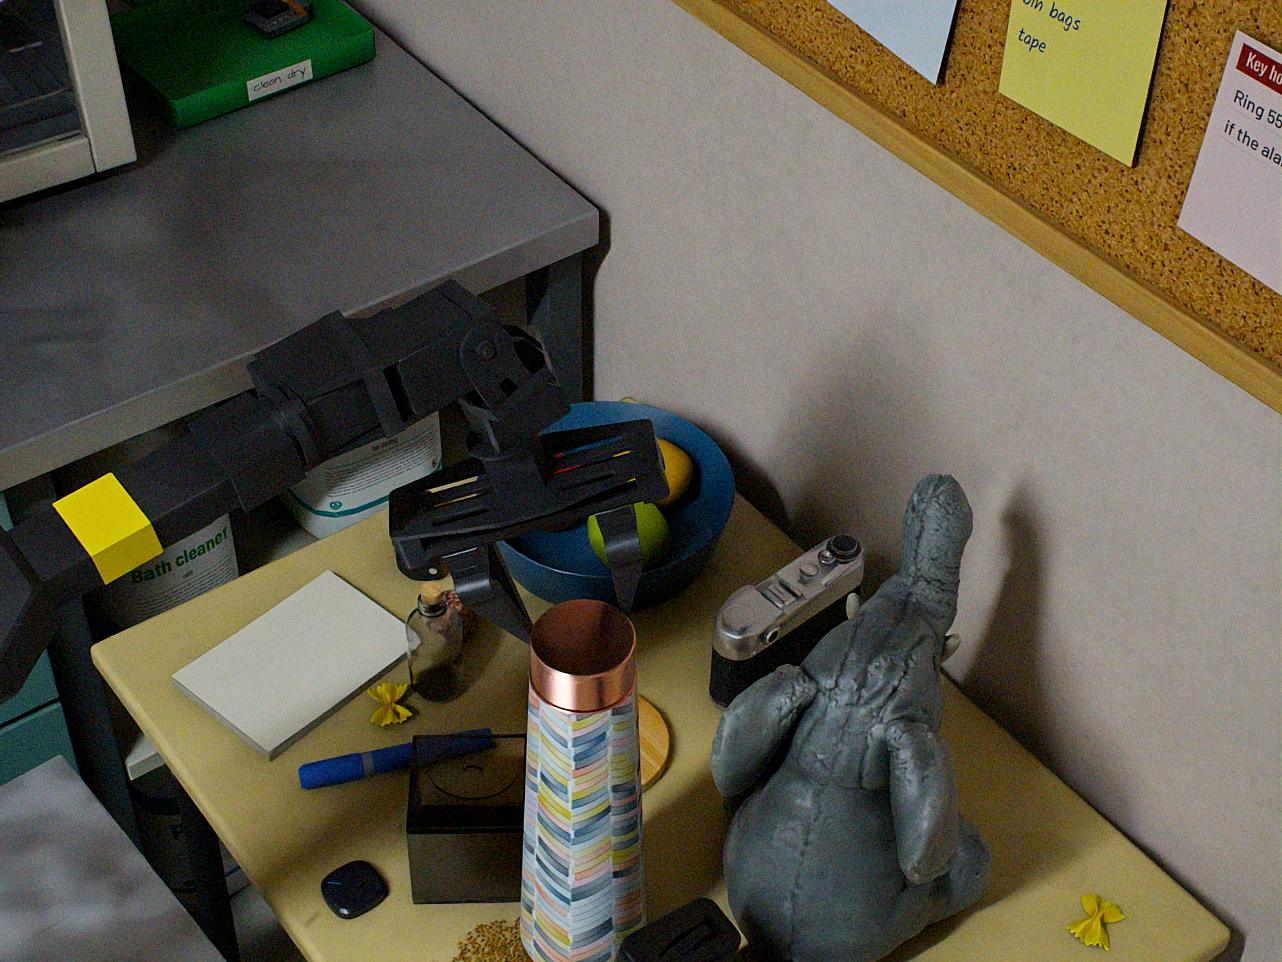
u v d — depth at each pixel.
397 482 1.864
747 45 1.357
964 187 1.230
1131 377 1.203
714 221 1.513
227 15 1.819
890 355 1.395
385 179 1.640
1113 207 1.142
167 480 0.943
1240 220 1.062
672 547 1.552
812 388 1.495
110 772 1.677
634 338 1.692
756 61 1.387
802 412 1.520
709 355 1.600
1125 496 1.251
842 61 1.290
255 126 1.693
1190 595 1.240
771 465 1.590
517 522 1.044
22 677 0.897
